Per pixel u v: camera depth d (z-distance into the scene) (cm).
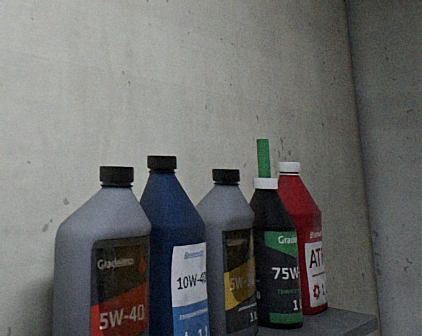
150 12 94.1
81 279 56.3
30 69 72.7
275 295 82.8
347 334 81.6
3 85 69.1
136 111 87.0
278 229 85.1
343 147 146.5
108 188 63.5
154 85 91.5
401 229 145.7
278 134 120.7
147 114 88.9
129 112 85.8
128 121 85.2
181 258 67.4
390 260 146.1
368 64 159.3
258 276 84.6
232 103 108.8
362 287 140.0
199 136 98.5
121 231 59.2
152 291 66.8
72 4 80.6
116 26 87.0
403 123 150.1
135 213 62.0
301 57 136.6
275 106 122.0
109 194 62.5
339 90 151.3
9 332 63.8
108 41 85.0
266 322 82.5
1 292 63.9
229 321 73.9
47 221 70.5
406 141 148.8
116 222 59.3
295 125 127.7
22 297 65.9
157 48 93.9
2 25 70.6
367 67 159.3
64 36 78.3
